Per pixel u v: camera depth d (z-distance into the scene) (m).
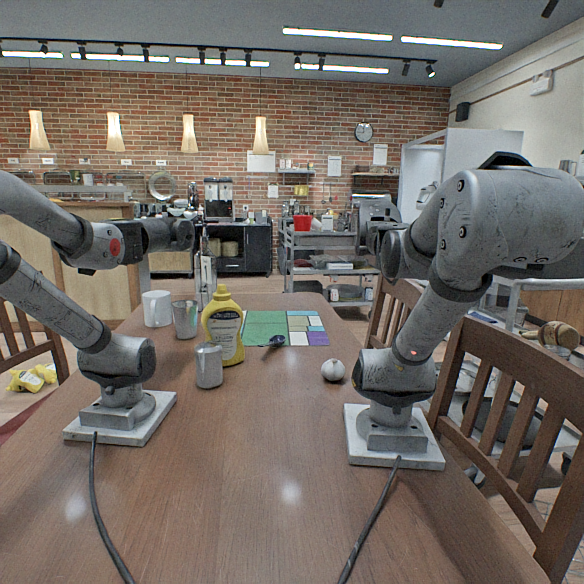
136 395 0.597
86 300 3.004
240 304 1.313
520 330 1.669
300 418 0.631
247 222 5.099
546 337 1.442
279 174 5.543
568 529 0.510
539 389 0.623
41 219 0.406
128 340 0.569
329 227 3.182
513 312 1.181
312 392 0.718
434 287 0.317
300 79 5.254
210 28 3.720
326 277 5.328
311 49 4.230
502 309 2.710
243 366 0.826
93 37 3.921
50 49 4.231
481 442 0.746
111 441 0.552
